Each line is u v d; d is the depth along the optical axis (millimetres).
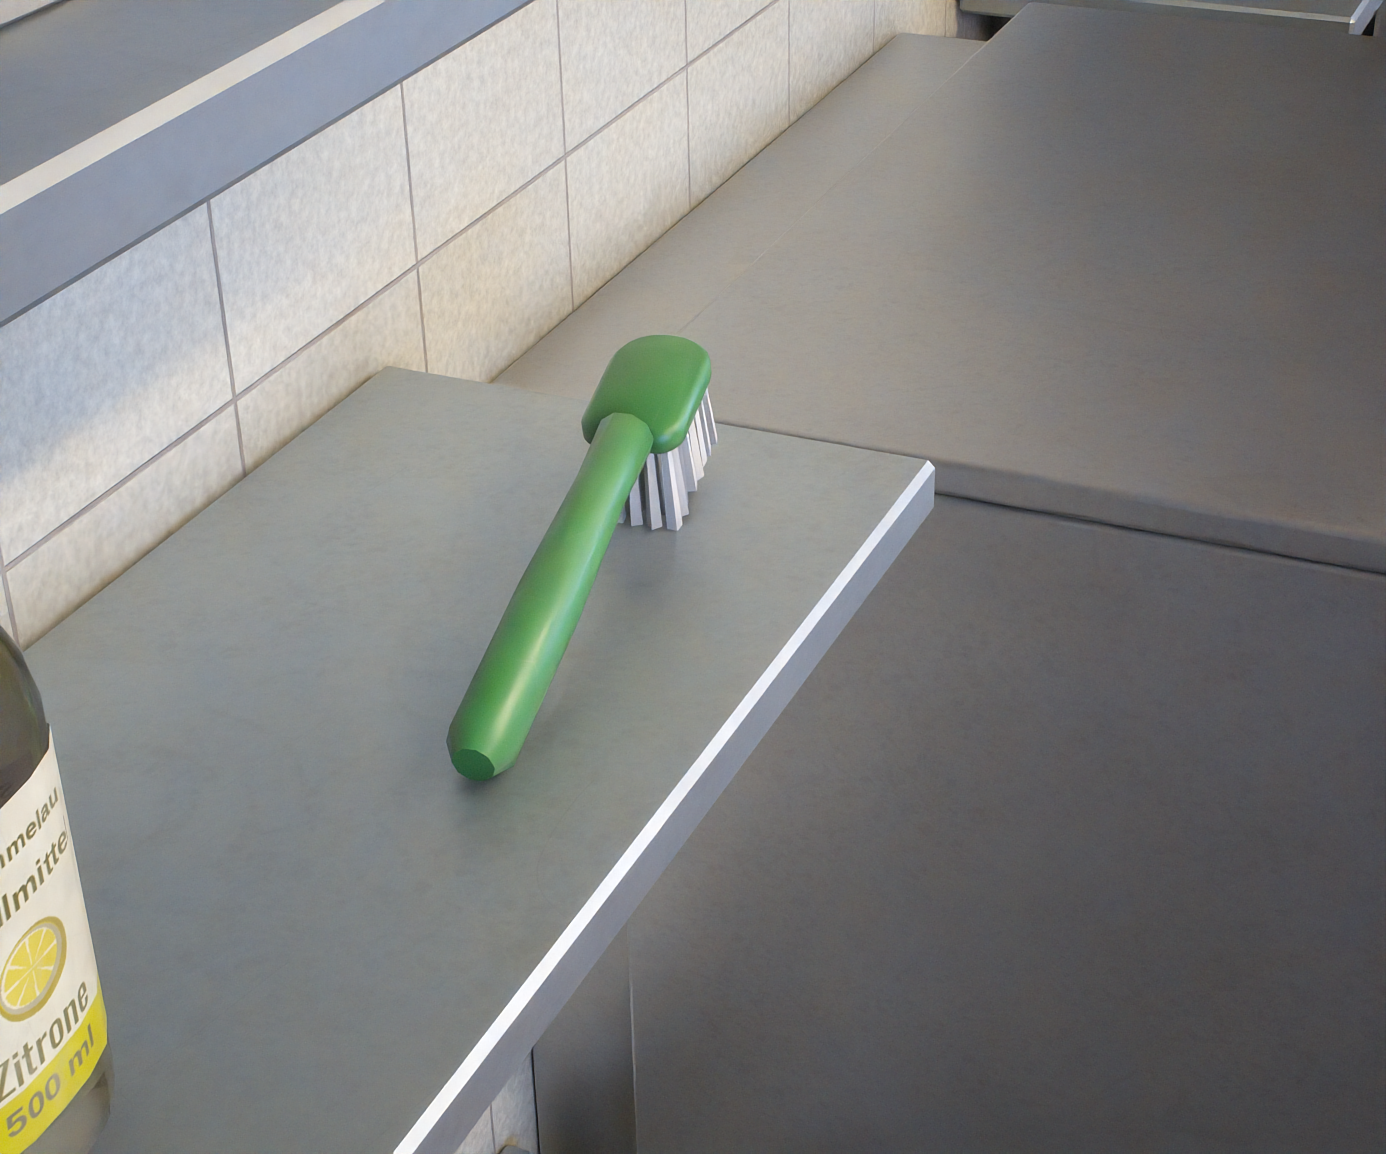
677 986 1265
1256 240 1240
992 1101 1212
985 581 1061
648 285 1262
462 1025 684
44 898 597
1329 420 1062
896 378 1111
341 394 1047
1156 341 1138
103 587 913
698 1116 1307
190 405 942
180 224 912
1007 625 1068
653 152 1298
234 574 910
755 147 1432
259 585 902
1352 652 1003
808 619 872
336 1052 676
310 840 762
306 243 997
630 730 811
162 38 488
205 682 845
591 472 870
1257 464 1028
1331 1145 1136
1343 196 1289
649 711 821
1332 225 1255
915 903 1169
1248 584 1007
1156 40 1526
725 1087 1287
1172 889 1101
